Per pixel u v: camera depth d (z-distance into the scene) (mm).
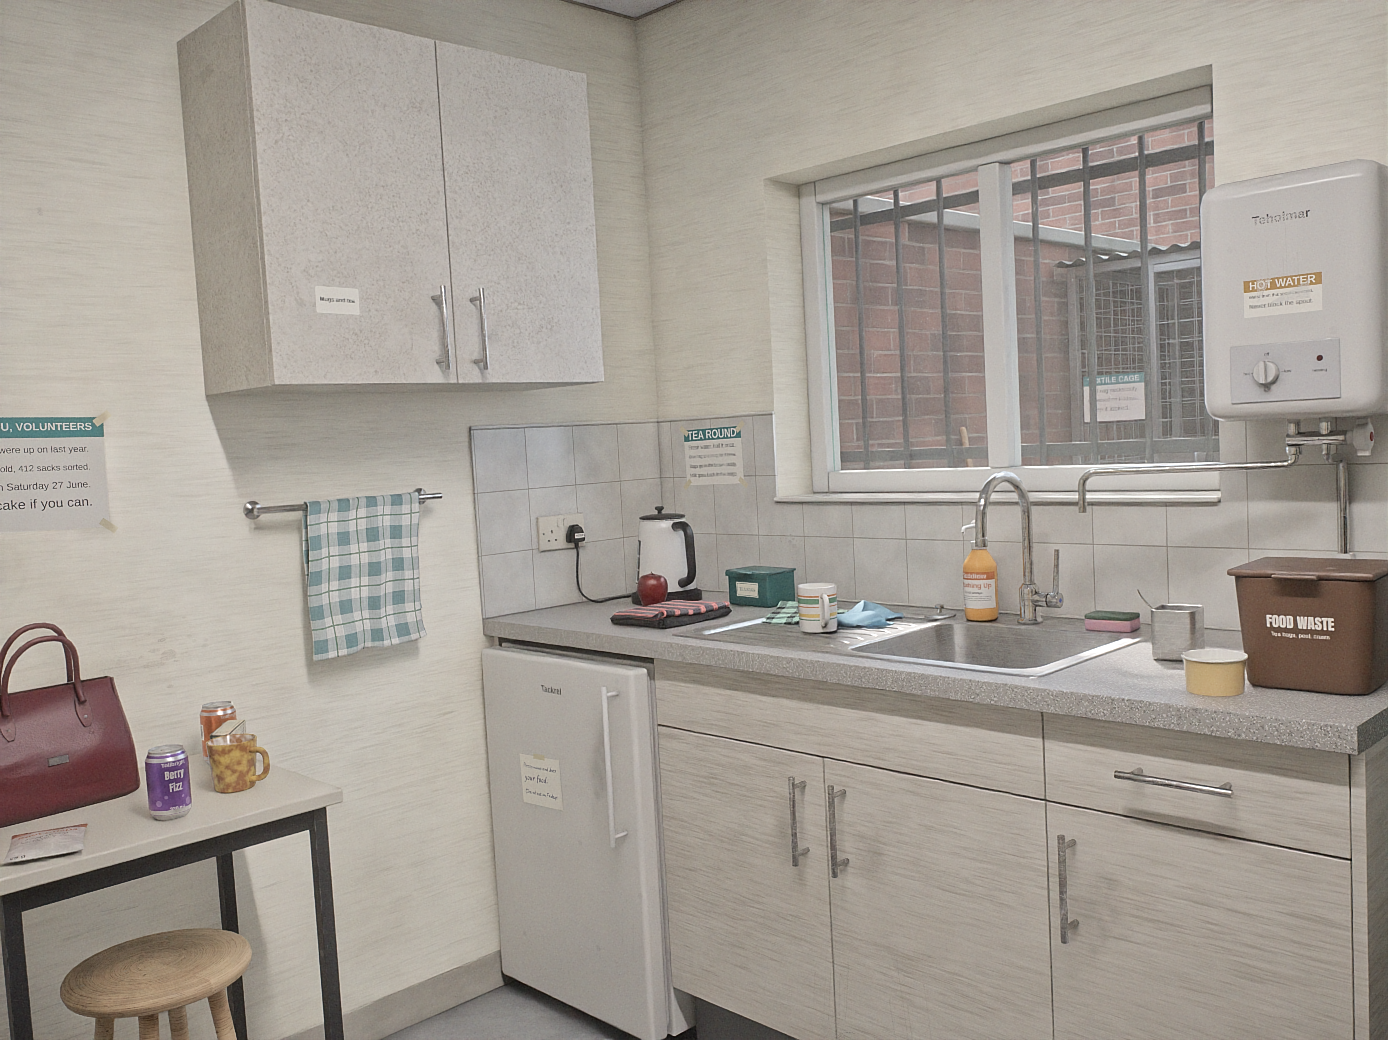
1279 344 1940
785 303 3026
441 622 2826
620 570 3207
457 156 2479
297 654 2574
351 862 2669
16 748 2001
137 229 2332
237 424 2476
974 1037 2022
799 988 2300
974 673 1973
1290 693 1720
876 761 2120
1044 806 1890
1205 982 1728
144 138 2340
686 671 2449
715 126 3060
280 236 2212
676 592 2978
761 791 2327
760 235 2984
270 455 2527
